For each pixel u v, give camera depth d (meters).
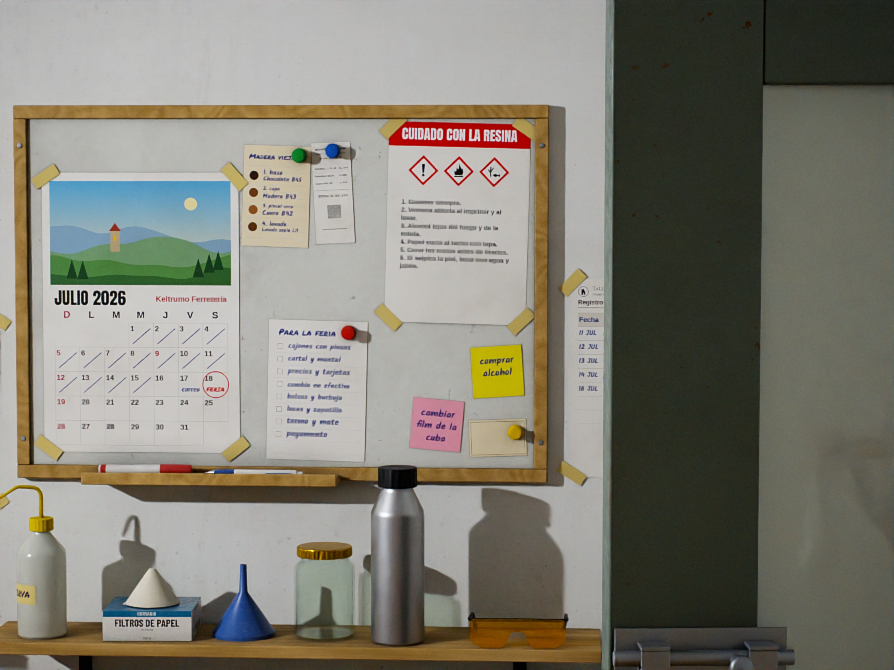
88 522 3.122
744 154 1.417
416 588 2.953
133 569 3.122
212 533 3.112
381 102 3.055
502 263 3.047
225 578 3.115
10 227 3.100
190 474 3.035
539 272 3.040
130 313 3.084
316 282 3.066
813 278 1.443
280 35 3.058
